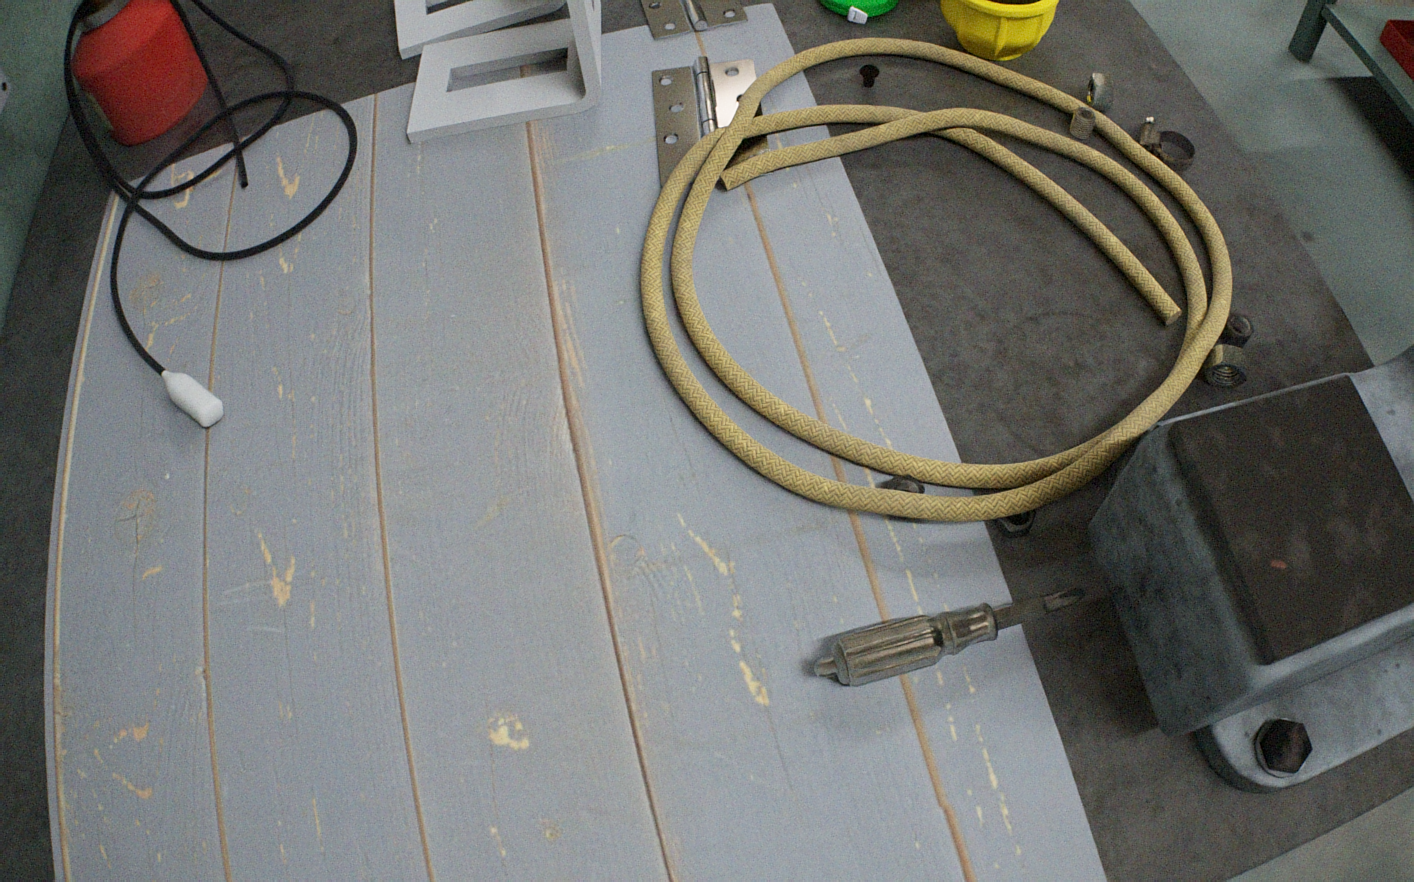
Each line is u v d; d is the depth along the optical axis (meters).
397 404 0.410
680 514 0.386
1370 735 0.321
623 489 0.391
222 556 0.376
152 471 0.395
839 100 0.496
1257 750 0.319
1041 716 0.347
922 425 0.403
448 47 0.513
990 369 0.417
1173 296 0.436
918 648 0.341
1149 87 0.506
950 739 0.344
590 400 0.410
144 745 0.335
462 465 0.396
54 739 0.332
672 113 0.488
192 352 0.426
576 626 0.364
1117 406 0.409
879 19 0.530
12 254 0.463
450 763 0.338
